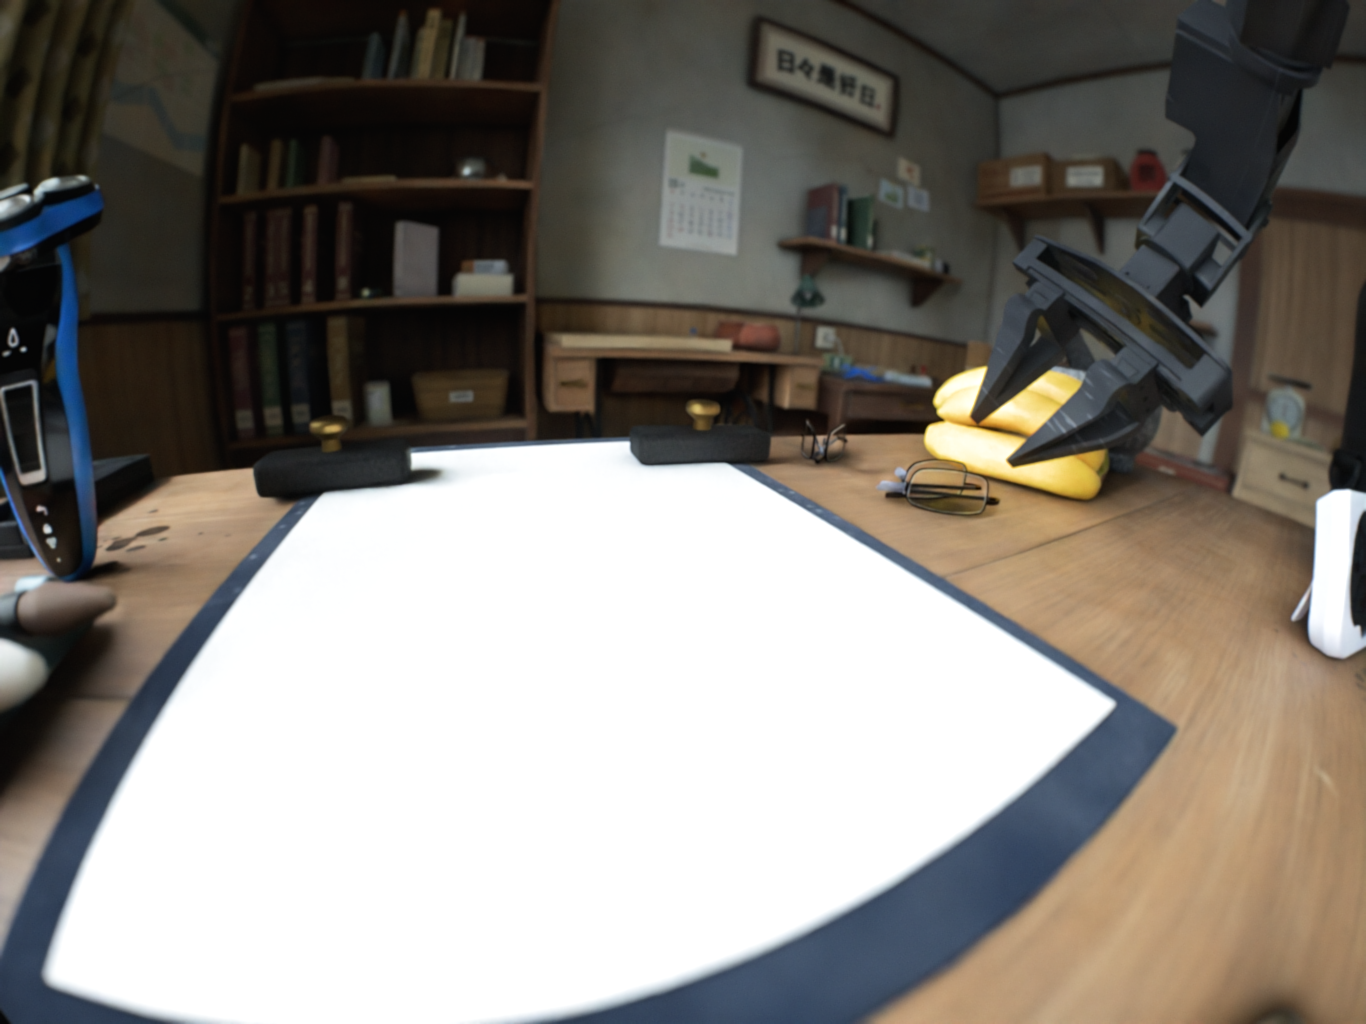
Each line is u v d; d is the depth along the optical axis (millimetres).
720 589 162
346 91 823
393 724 91
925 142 1846
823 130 1646
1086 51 1263
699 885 66
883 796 83
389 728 89
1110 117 1415
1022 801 78
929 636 138
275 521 190
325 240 1020
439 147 1170
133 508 180
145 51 345
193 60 502
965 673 120
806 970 52
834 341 1967
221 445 970
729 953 54
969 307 2254
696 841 74
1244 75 78
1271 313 1003
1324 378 840
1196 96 110
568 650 125
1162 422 1544
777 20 1413
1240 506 334
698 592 160
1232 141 108
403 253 1045
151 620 104
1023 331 229
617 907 61
